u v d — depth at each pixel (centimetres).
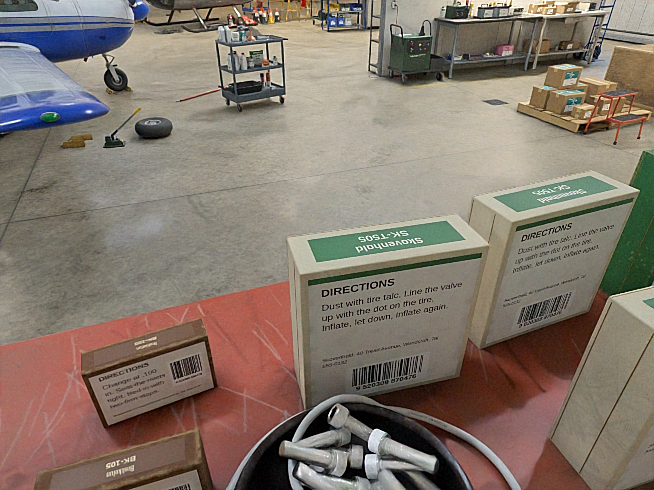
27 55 481.2
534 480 38.5
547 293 50.6
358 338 40.5
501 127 571.2
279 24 1466.3
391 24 748.9
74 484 30.8
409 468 34.4
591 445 36.9
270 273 308.2
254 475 34.5
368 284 37.4
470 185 426.5
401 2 765.2
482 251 38.8
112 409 42.0
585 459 37.8
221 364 49.4
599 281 53.7
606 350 33.8
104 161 480.0
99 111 242.9
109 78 712.9
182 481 32.4
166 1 1276.7
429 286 39.3
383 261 36.6
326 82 784.4
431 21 801.2
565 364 49.3
